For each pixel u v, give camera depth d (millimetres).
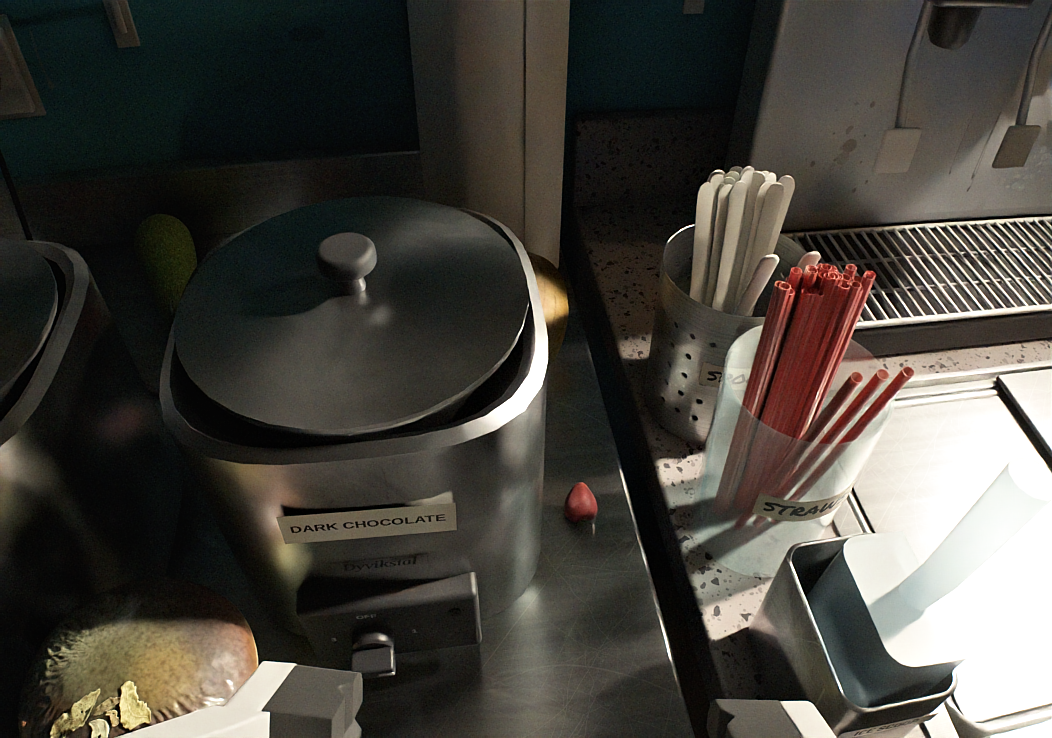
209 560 519
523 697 455
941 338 657
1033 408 608
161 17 651
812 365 448
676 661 863
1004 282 679
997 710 441
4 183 719
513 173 621
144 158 743
